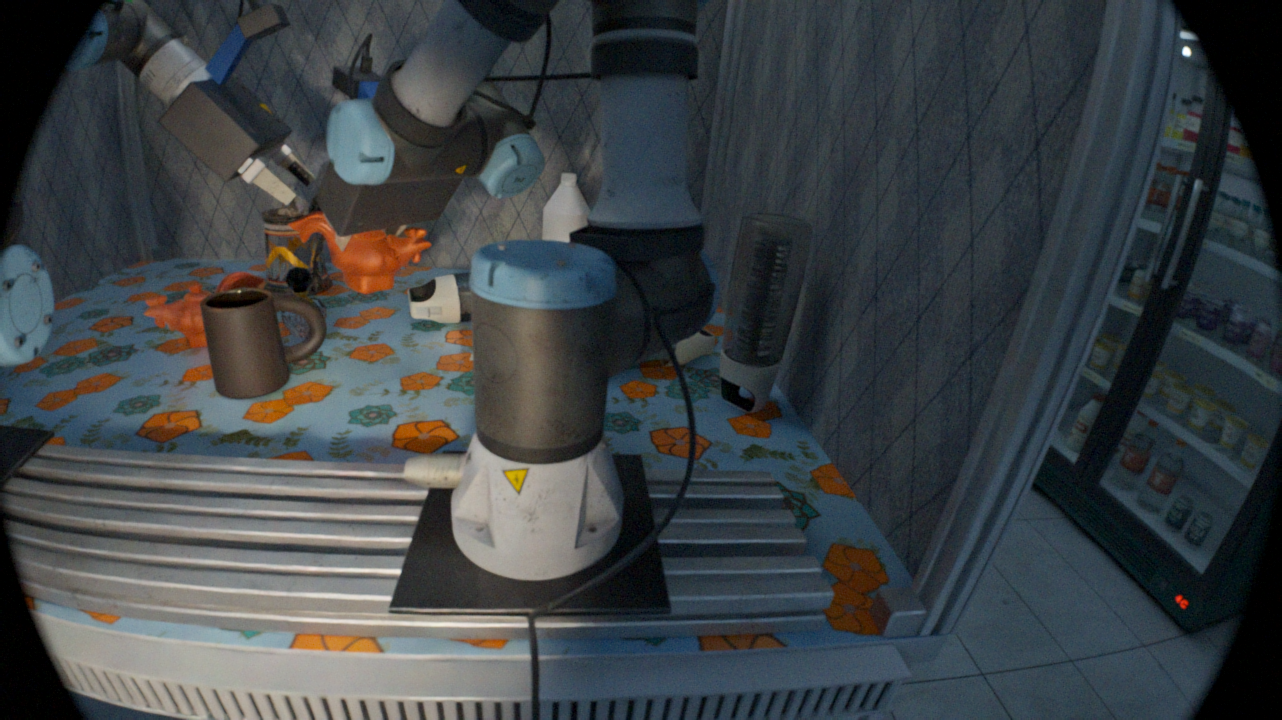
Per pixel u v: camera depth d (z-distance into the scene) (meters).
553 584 0.374
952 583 0.390
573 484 0.369
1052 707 1.240
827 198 0.664
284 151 0.643
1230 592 1.393
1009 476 0.357
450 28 0.337
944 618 0.411
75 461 0.434
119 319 0.794
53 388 0.594
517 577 0.375
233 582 0.346
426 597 0.352
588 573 0.386
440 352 0.795
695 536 0.439
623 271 0.382
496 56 0.360
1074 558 1.761
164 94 0.517
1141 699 1.241
